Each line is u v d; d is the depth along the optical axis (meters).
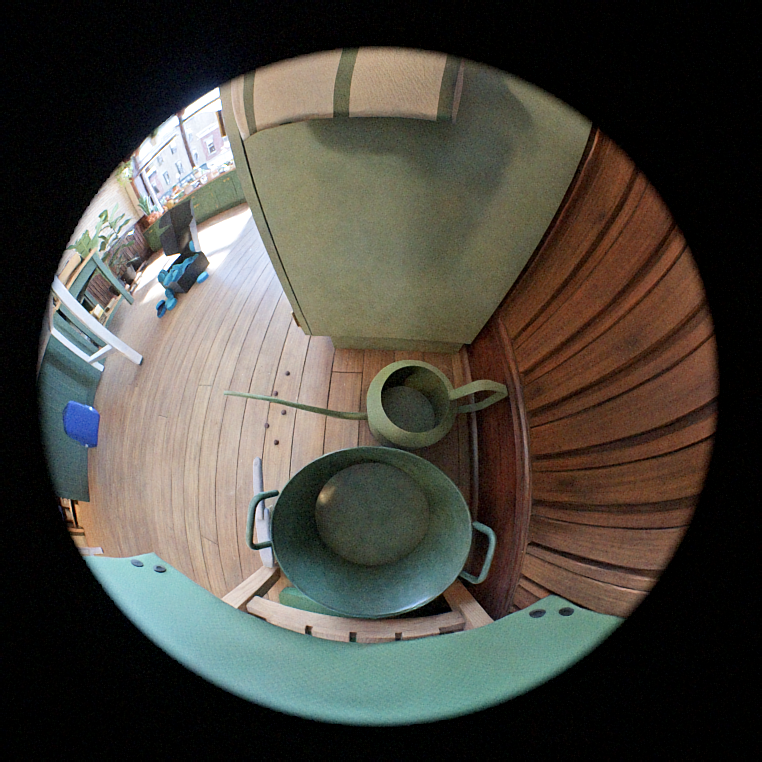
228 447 0.431
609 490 0.089
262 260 0.727
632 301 0.066
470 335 0.435
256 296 0.629
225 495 0.381
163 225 0.389
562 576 0.091
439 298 0.335
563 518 0.146
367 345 0.523
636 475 0.057
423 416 0.477
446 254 0.243
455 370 0.526
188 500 0.354
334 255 0.255
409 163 0.119
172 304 0.634
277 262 0.256
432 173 0.128
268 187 0.132
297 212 0.178
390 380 0.448
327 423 0.468
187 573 0.232
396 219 0.197
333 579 0.258
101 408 0.397
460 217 0.180
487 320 0.375
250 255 0.758
